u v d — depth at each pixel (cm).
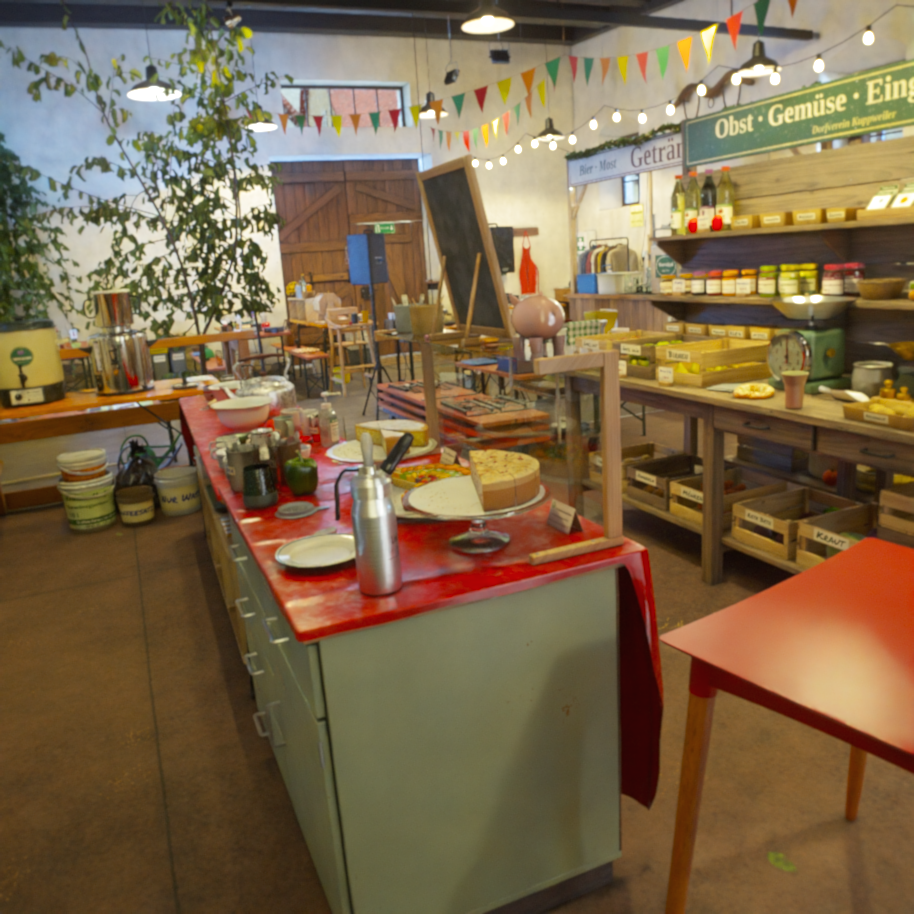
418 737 144.5
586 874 171.0
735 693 129.2
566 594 151.6
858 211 299.9
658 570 345.4
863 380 280.6
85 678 283.2
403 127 1092.0
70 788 220.2
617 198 1168.4
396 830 146.5
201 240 533.7
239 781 219.6
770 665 125.0
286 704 171.9
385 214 1156.0
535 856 161.4
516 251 1194.3
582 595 153.1
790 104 339.5
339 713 137.1
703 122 390.2
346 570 154.6
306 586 148.1
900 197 288.9
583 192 800.1
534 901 166.5
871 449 242.9
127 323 463.0
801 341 291.5
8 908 176.8
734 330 364.4
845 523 296.3
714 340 356.5
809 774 205.4
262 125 923.1
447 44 1093.5
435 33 1055.8
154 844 196.1
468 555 158.1
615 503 155.2
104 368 457.5
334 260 1142.5
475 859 155.3
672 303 422.8
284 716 178.9
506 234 743.5
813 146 801.4
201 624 322.5
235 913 172.8
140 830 201.5
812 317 290.5
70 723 254.0
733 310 393.2
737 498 331.4
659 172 1029.1
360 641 136.0
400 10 605.4
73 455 454.2
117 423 523.1
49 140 924.8
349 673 136.3
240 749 234.8
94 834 200.8
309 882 180.8
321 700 136.4
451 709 146.1
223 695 266.2
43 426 505.3
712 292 375.0
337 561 154.8
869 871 171.3
